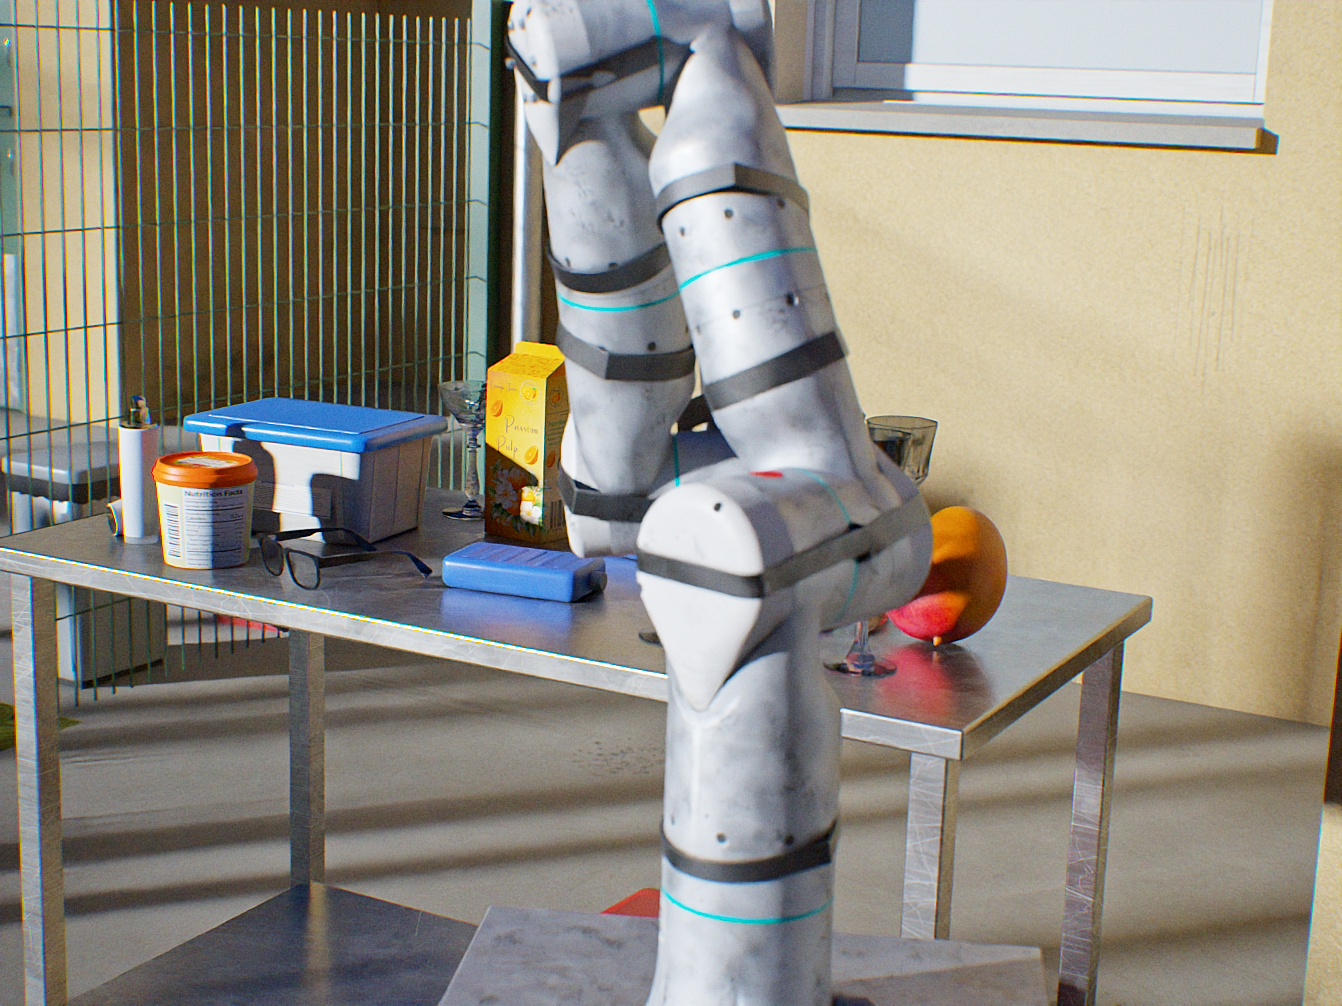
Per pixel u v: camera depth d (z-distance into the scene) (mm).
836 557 1414
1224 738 4573
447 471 7215
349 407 2560
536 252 5404
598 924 1731
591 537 1701
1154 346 4730
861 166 5003
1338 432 4563
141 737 4347
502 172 5502
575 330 1629
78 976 3227
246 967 2666
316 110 8586
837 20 5277
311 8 8474
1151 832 3990
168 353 8003
